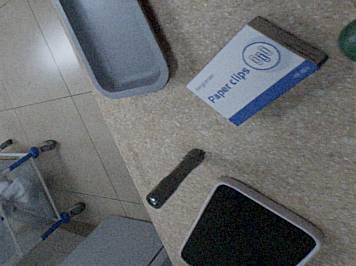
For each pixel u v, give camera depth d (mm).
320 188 271
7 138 2430
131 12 335
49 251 1934
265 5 250
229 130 307
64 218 1897
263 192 306
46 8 1573
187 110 331
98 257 1494
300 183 280
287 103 264
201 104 317
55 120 1867
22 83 1988
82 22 386
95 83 387
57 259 1833
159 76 323
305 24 238
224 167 325
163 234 426
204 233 362
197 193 361
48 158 2085
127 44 353
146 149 392
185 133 343
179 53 315
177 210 392
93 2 367
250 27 243
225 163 322
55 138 1937
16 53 1915
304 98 255
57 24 1556
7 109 2261
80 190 1941
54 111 1842
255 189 310
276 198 300
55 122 1875
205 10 283
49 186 2212
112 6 350
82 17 386
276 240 305
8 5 1799
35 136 2106
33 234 2188
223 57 264
